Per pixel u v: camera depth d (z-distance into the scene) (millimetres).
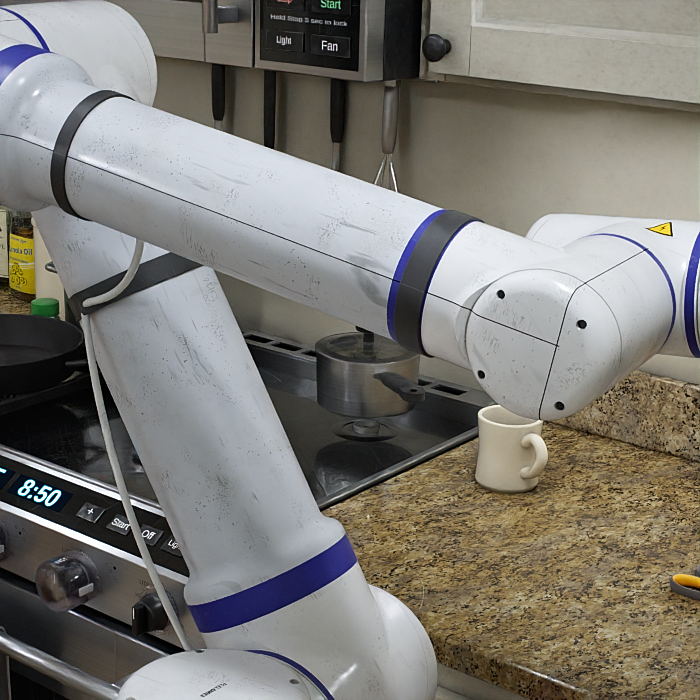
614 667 1466
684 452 2007
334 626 1300
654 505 1856
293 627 1289
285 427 2103
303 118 2317
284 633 1289
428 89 2160
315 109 2298
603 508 1843
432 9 1733
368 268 1008
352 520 1787
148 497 1852
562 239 1104
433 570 1663
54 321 2268
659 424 2022
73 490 1875
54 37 1271
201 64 2425
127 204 1099
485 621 1550
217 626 1309
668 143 1945
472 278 978
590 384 939
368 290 1012
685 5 1543
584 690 1423
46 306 2305
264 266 1053
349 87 2248
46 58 1154
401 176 2224
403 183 2225
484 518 1804
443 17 1726
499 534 1760
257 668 1234
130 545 1777
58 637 1862
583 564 1688
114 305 1297
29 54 1156
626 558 1706
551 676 1446
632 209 1998
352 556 1348
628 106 1969
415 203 1031
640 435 2044
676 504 1861
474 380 2223
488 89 2097
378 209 1022
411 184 2216
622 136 1984
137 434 1323
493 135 2109
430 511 1819
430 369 2270
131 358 1300
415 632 1380
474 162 2138
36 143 1128
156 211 1086
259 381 1346
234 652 1258
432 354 1023
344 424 2119
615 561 1698
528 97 2060
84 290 1299
